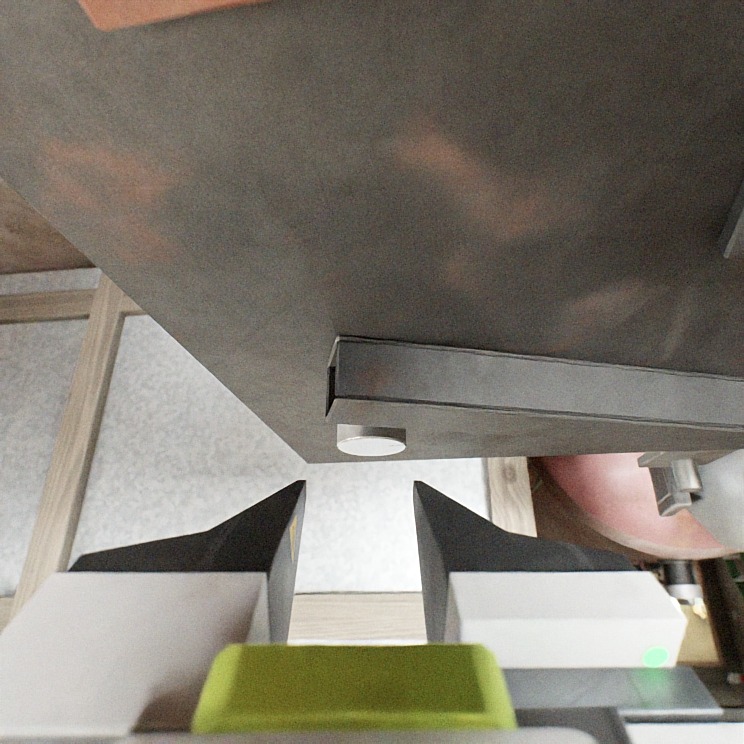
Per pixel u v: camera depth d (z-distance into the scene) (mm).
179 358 1370
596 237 125
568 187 110
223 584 86
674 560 1252
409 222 120
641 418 188
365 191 110
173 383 1340
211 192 110
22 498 1254
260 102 90
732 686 7503
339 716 52
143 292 147
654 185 109
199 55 82
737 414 200
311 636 1020
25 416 1349
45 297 1463
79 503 1215
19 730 62
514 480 1099
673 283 145
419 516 135
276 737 52
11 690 66
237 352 185
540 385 183
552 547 102
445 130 96
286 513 120
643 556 1289
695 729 75
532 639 81
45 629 76
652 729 75
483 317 162
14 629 76
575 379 188
